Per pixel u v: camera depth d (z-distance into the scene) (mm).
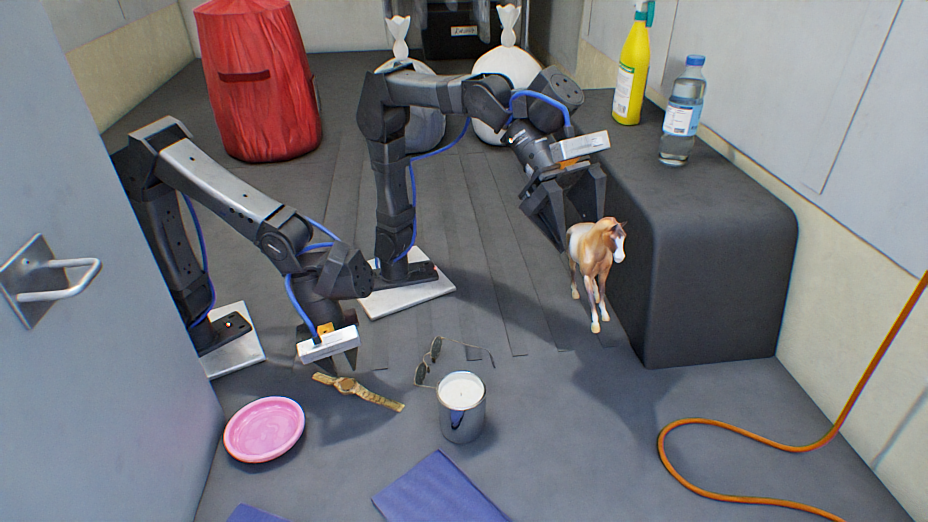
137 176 753
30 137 485
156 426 664
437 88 819
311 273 799
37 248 477
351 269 766
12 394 439
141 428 629
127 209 639
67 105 542
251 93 1616
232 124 1680
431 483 774
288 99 1681
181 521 707
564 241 748
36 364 469
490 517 730
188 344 772
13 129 465
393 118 943
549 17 2593
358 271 782
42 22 514
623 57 1199
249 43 1549
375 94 896
